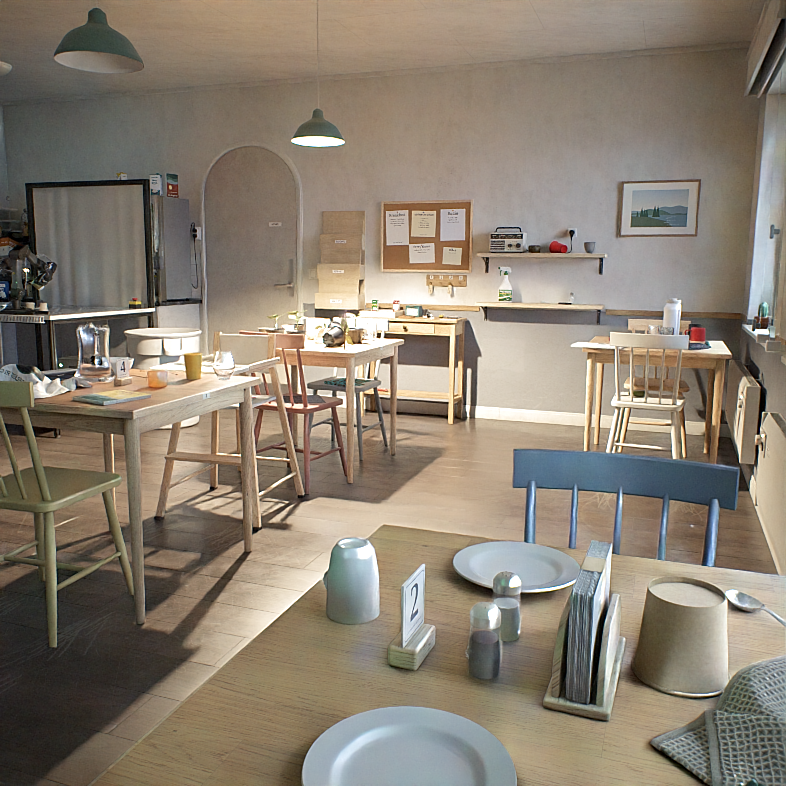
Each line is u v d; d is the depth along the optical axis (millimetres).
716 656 823
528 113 5646
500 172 5777
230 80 6301
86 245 6280
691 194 5344
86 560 3103
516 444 5211
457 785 669
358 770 687
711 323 5433
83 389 2785
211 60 5688
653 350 4315
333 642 934
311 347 4280
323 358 4174
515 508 3828
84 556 3145
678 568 1176
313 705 800
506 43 5181
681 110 5297
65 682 2200
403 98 5946
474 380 6086
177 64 5812
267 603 2726
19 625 2542
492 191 5819
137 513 2491
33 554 3162
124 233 6140
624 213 5512
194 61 5721
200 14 4643
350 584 975
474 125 5792
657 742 733
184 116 6620
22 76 6236
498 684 844
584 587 788
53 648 2392
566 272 5721
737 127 5196
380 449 5030
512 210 5789
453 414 5855
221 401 2935
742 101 5163
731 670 878
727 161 5247
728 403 4817
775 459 2725
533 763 710
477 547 1208
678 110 5303
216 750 725
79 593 2793
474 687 837
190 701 805
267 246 6520
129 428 2439
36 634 2482
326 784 656
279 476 4364
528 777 691
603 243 5601
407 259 6114
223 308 6756
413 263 6102
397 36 5048
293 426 5090
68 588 2835
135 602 2543
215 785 676
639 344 4109
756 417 3856
